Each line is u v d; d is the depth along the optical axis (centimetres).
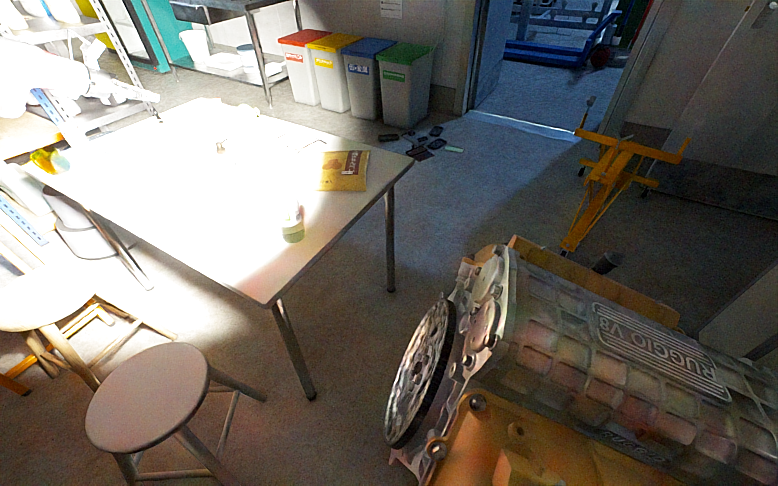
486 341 65.1
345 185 117.0
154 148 141.0
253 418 136.2
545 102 347.9
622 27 390.7
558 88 373.8
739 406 74.8
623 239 204.6
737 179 210.8
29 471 126.4
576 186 243.7
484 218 220.6
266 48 401.8
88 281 127.9
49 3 191.4
